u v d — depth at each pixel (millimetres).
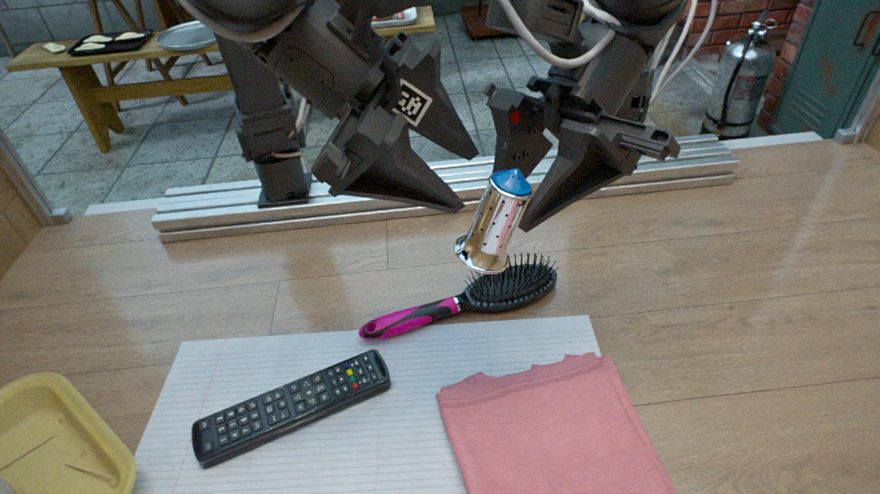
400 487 476
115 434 494
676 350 568
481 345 589
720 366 550
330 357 590
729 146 866
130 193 2246
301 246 738
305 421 520
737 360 554
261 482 487
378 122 297
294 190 743
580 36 368
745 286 631
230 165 2368
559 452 481
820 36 1909
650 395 530
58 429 542
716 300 617
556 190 380
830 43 1867
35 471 509
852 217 711
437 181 335
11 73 3386
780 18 2768
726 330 584
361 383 539
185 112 2799
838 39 1831
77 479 500
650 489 450
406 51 388
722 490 457
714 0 628
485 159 802
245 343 613
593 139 344
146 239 772
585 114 363
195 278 702
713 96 2153
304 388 537
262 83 619
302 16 298
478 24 3416
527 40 307
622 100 381
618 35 364
